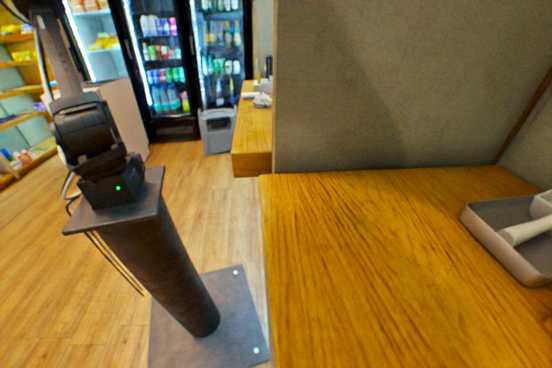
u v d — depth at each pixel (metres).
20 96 1.859
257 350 0.740
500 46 0.189
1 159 1.461
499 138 0.275
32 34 1.409
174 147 2.203
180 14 1.595
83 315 0.790
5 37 1.375
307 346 0.102
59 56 0.278
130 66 1.745
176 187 1.628
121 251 0.371
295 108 0.215
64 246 1.082
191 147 2.203
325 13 0.161
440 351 0.096
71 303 0.825
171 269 0.470
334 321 0.114
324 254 0.155
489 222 0.177
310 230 0.175
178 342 0.747
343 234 0.172
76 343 0.698
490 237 0.149
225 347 0.749
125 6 1.482
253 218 1.393
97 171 0.303
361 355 0.098
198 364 0.690
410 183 0.235
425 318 0.112
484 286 0.127
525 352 0.091
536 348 0.092
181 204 1.469
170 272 0.471
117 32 1.531
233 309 0.885
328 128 0.233
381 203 0.205
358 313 0.117
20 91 1.614
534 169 0.241
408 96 0.218
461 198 0.213
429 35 0.178
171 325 0.800
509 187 0.235
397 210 0.196
